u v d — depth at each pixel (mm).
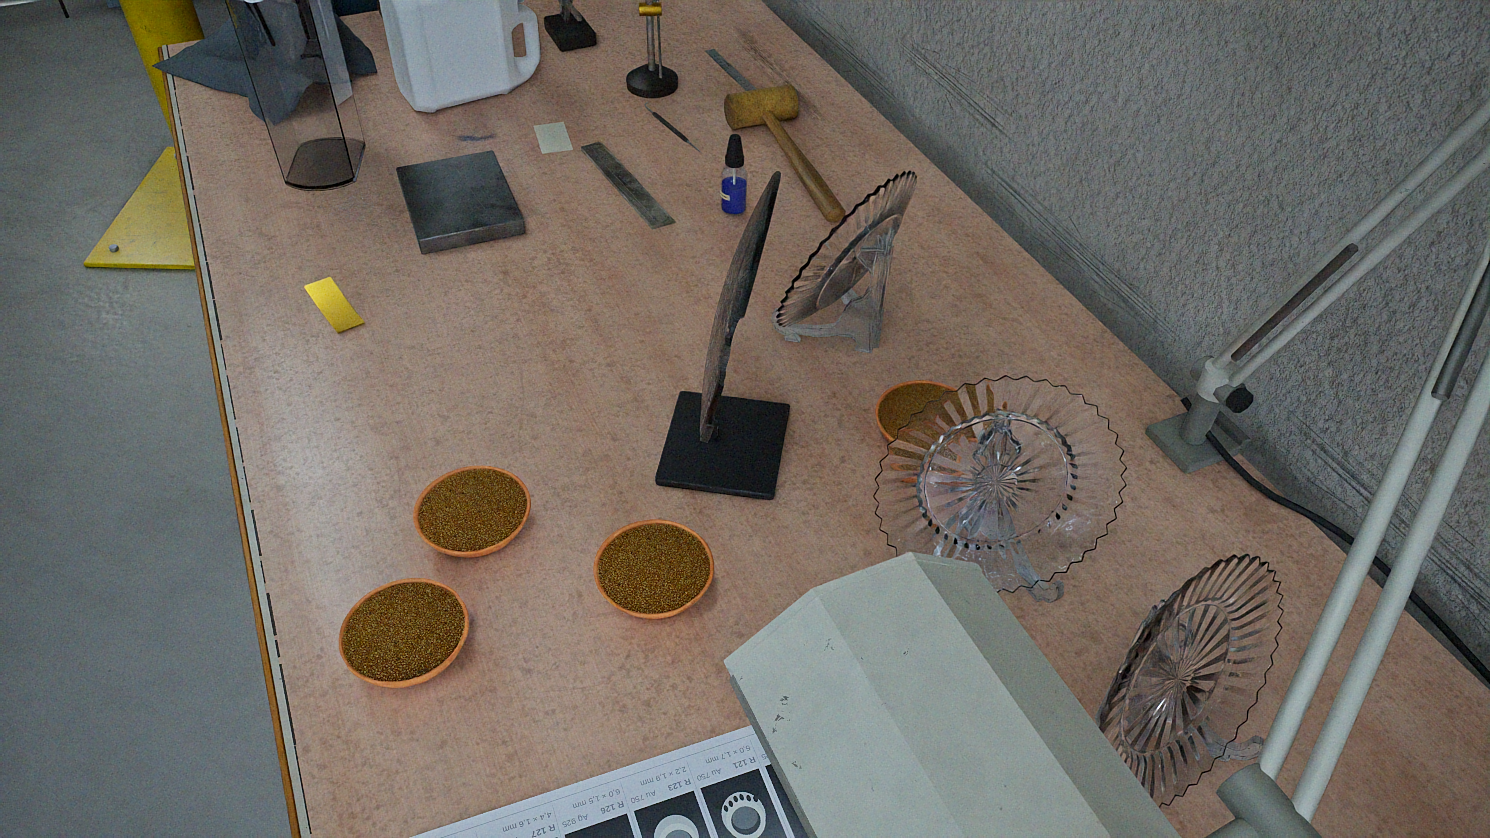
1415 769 810
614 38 1617
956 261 1244
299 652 862
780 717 611
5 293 2356
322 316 1153
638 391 1081
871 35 1560
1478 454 879
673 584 877
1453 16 799
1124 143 1150
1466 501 900
